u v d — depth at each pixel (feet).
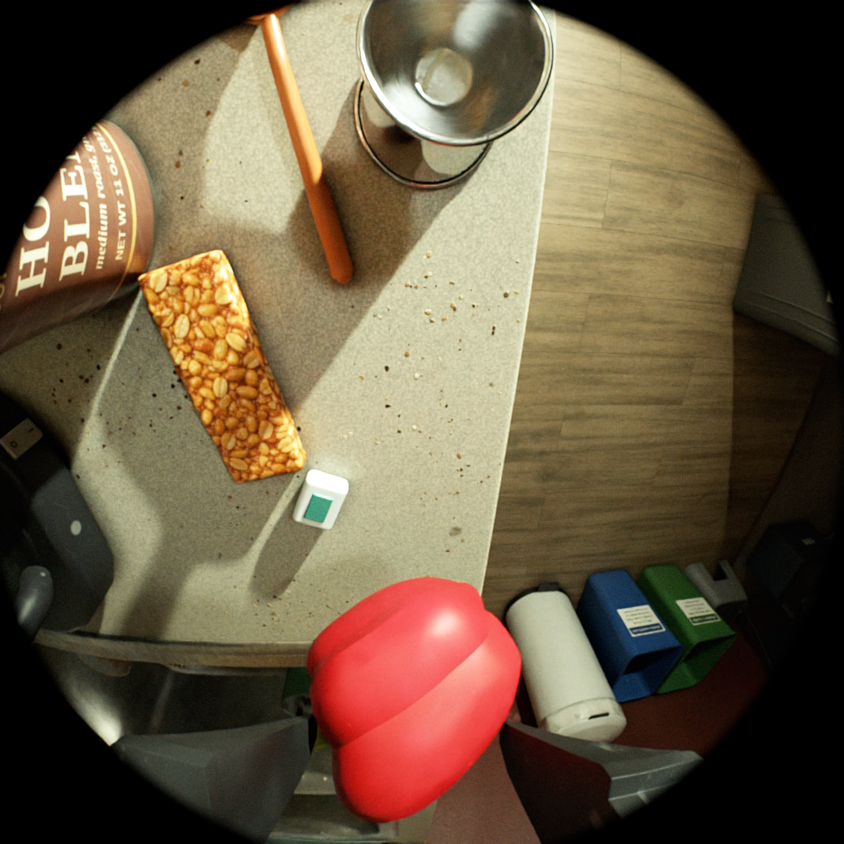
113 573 0.813
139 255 0.510
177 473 0.741
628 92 2.761
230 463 0.686
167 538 0.818
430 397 0.706
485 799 3.988
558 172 3.071
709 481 4.868
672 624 4.804
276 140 0.499
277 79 0.420
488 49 0.334
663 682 4.762
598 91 2.763
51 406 0.651
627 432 4.376
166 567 0.860
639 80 2.702
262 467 0.694
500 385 0.705
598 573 5.487
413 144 0.453
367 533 0.850
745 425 4.481
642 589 5.543
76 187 0.344
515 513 4.821
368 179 0.535
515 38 0.305
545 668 4.545
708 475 4.814
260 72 0.454
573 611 5.296
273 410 0.645
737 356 4.013
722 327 3.835
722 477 4.859
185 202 0.524
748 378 4.160
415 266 0.598
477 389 0.706
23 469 0.582
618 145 2.978
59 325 0.447
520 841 3.507
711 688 5.004
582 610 5.671
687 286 3.604
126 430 0.689
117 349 0.616
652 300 3.655
